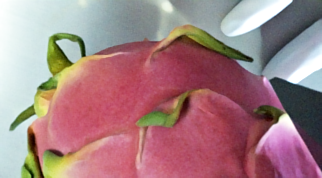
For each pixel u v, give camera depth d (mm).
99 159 81
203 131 74
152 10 183
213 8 186
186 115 76
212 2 186
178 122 76
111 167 79
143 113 82
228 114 76
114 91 90
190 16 185
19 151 181
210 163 71
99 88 93
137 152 75
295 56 164
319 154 51
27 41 179
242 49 188
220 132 73
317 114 51
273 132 73
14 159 181
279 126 74
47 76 181
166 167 72
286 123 75
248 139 73
